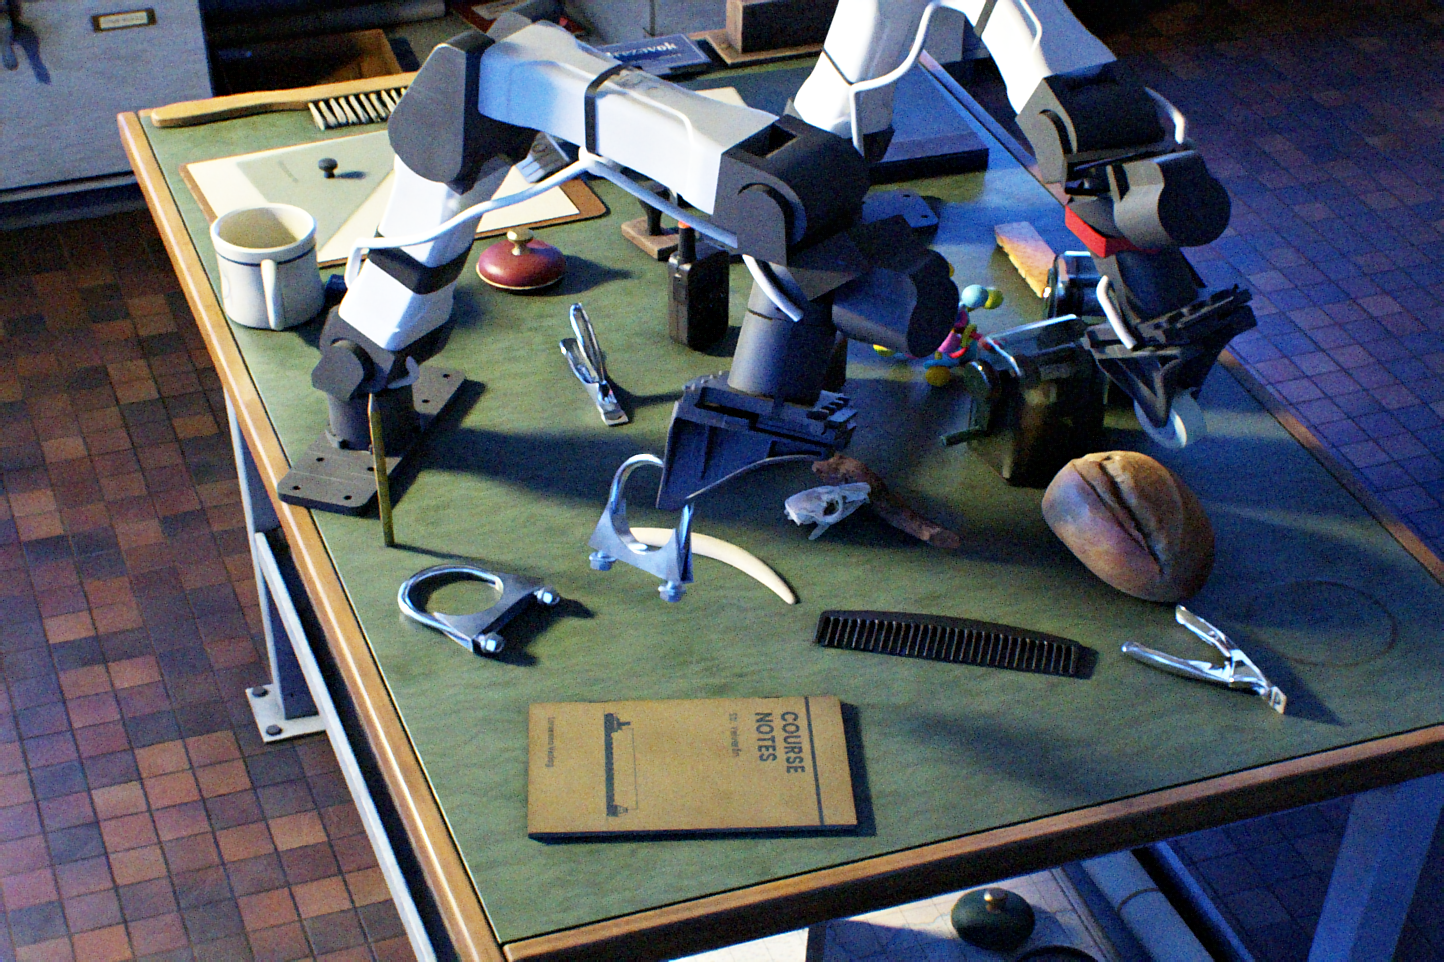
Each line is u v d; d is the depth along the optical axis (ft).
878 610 5.762
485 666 5.590
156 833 8.858
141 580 10.014
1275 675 5.589
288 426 6.335
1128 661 5.624
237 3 13.234
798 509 5.931
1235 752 5.383
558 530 5.996
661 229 7.029
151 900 8.595
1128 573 5.713
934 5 6.177
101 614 9.839
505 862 5.096
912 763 5.346
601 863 5.096
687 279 6.439
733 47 8.021
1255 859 8.803
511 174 7.361
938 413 6.408
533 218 7.156
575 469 6.197
